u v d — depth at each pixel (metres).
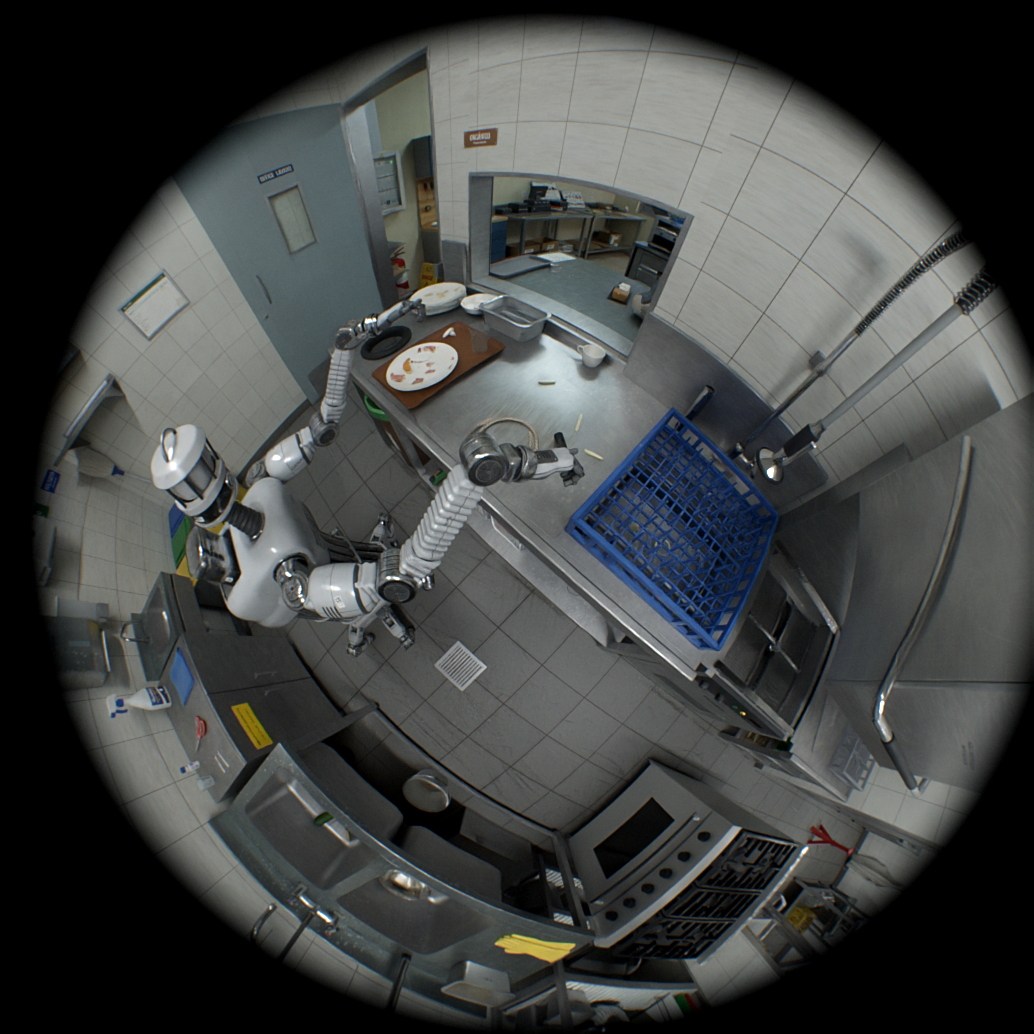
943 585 0.130
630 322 1.061
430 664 1.378
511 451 0.486
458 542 1.602
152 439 0.530
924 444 0.251
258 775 0.350
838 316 0.288
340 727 0.797
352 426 1.758
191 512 0.239
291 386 1.472
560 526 0.760
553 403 0.881
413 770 1.133
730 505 0.847
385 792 1.030
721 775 1.243
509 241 2.460
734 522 0.816
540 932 0.266
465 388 0.869
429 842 0.533
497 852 0.779
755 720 0.680
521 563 1.406
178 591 0.529
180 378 0.555
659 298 0.645
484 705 1.342
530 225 2.364
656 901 0.322
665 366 0.809
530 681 1.414
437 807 0.944
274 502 0.516
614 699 1.419
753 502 0.867
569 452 0.557
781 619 1.057
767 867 0.337
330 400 0.605
